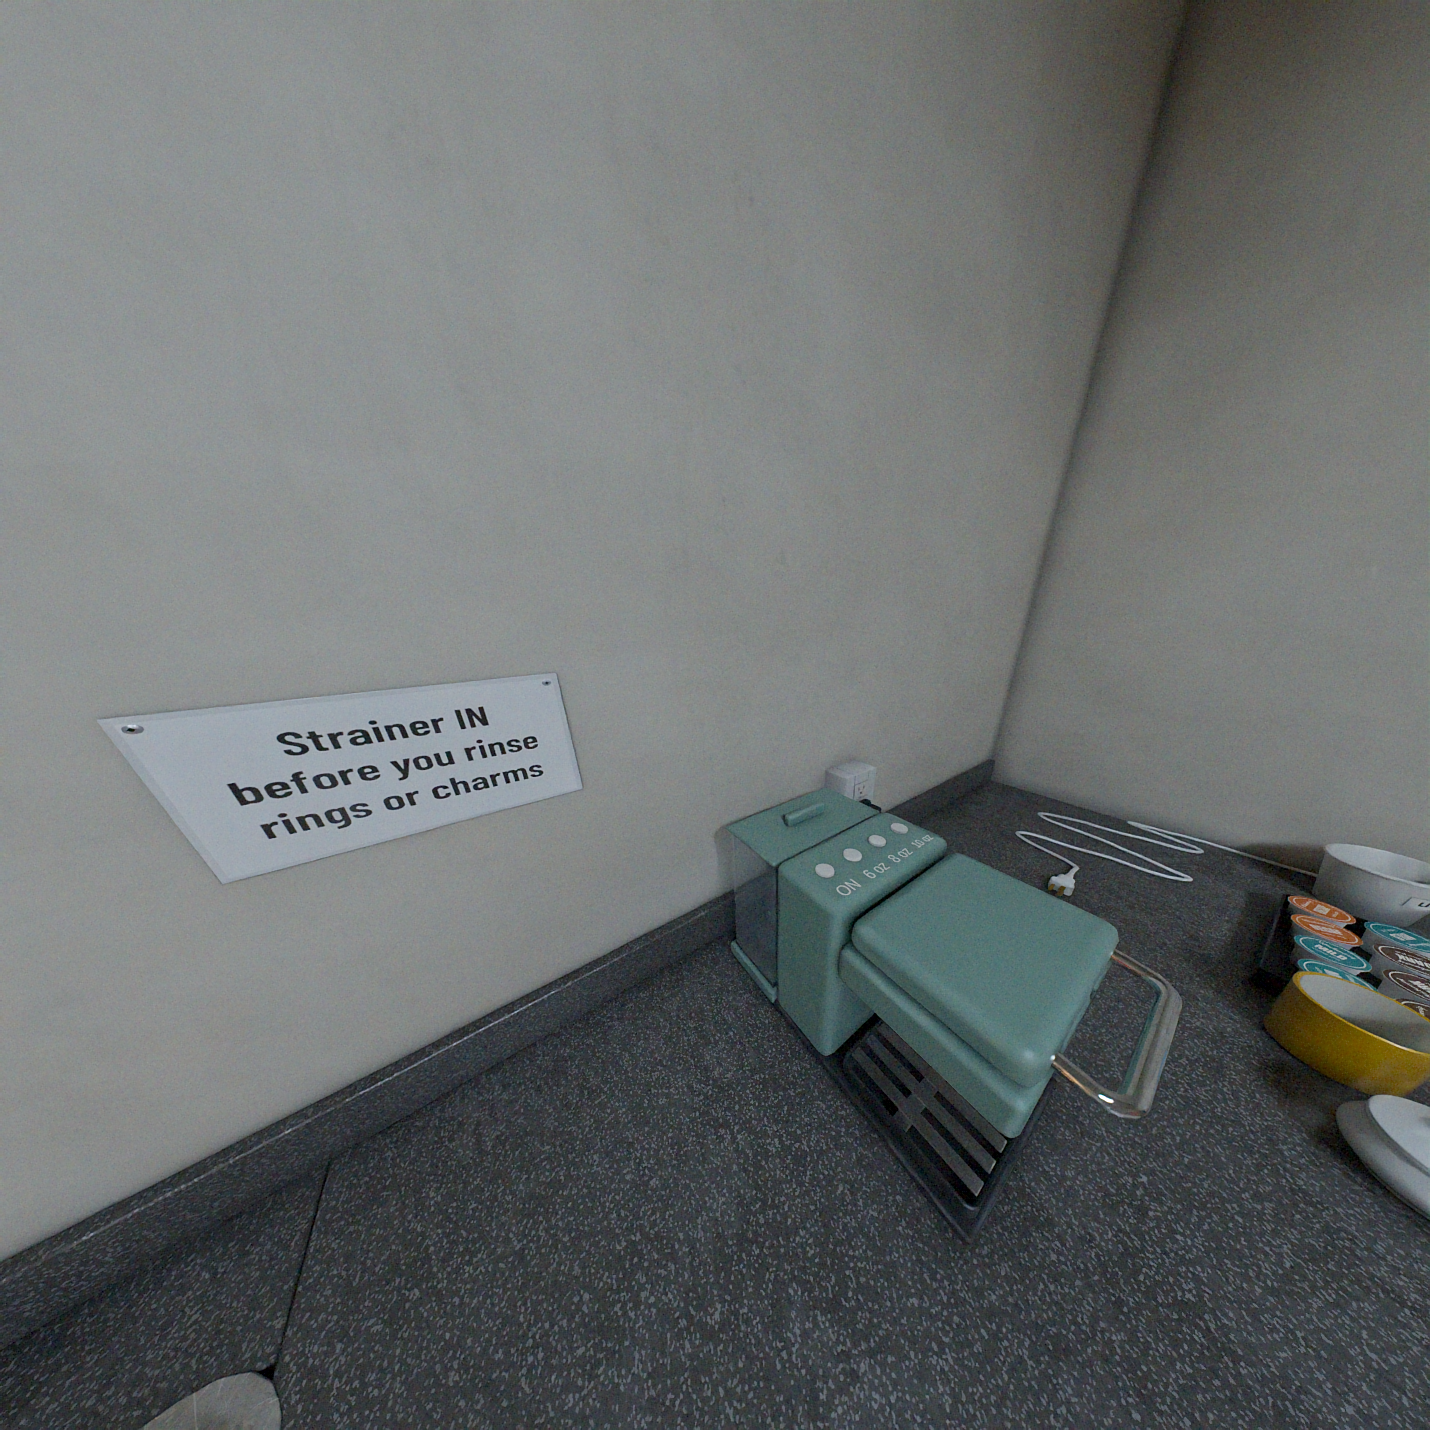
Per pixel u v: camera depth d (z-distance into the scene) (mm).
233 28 168
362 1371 233
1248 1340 234
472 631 284
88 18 152
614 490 309
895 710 658
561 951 416
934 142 375
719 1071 381
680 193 275
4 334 161
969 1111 319
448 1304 255
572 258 253
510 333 247
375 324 215
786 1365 231
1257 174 521
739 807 508
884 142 347
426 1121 350
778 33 279
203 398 191
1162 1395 218
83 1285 258
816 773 584
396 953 322
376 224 205
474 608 280
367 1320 251
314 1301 258
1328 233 493
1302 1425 209
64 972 222
